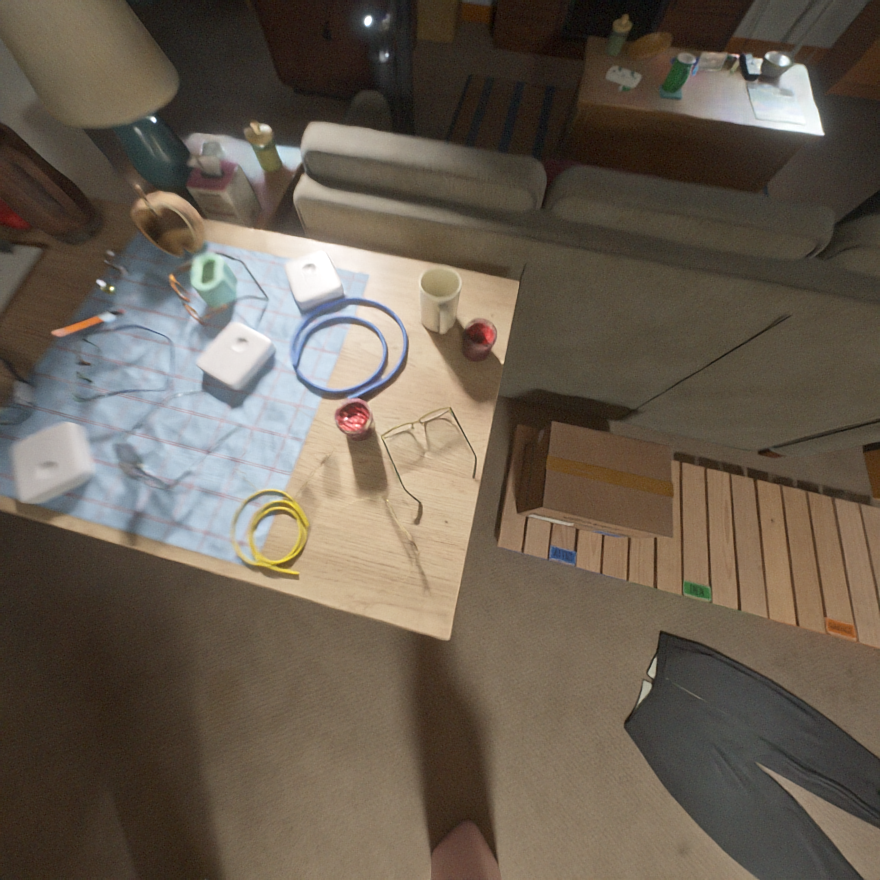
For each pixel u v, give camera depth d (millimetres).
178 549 505
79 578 1172
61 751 1005
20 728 1025
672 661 1082
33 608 1139
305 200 723
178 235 719
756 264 638
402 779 984
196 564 497
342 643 1104
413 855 927
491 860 879
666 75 1459
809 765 992
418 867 919
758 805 961
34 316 654
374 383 604
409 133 1659
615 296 742
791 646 1103
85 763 996
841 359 739
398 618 473
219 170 821
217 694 1055
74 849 931
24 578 1172
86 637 1109
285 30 1836
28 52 608
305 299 640
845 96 2186
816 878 908
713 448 1342
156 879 910
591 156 1601
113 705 1045
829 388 836
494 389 600
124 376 607
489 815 957
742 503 1229
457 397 594
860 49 2015
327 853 929
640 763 998
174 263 701
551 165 1254
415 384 603
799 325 687
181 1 2615
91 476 539
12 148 571
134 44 662
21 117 734
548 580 1172
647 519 938
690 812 955
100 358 618
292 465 549
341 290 657
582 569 1171
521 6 2139
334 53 1874
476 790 976
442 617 473
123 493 533
